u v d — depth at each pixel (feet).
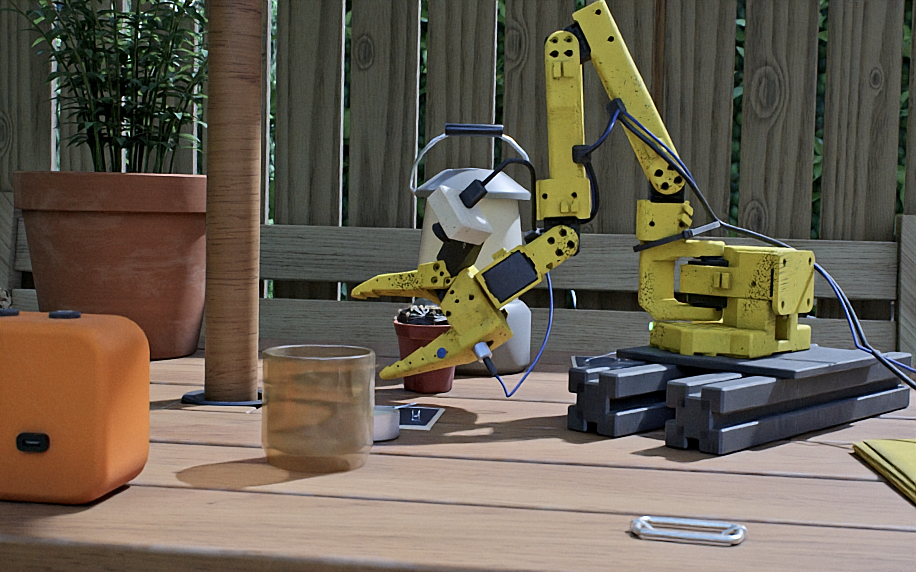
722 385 2.488
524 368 3.641
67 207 3.502
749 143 5.602
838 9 5.513
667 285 2.974
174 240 3.617
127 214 3.530
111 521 1.869
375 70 5.828
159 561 1.751
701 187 5.643
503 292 2.920
